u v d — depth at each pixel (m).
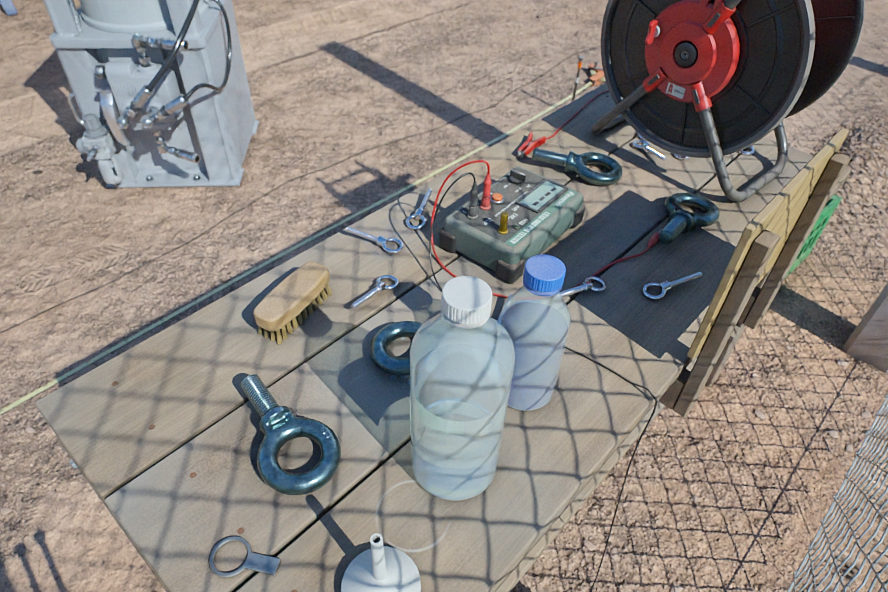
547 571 1.184
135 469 0.631
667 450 1.387
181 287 1.724
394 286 0.829
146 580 1.150
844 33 0.921
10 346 1.551
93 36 1.741
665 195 1.020
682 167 1.085
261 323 0.739
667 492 1.312
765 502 1.301
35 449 1.342
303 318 0.789
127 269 1.771
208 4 1.918
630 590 1.163
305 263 0.806
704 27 0.881
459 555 0.576
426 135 2.375
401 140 2.342
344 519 0.599
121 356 0.738
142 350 0.746
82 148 1.894
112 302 1.673
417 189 1.011
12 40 2.906
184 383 0.712
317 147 2.287
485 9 3.390
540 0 3.521
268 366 0.733
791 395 1.510
